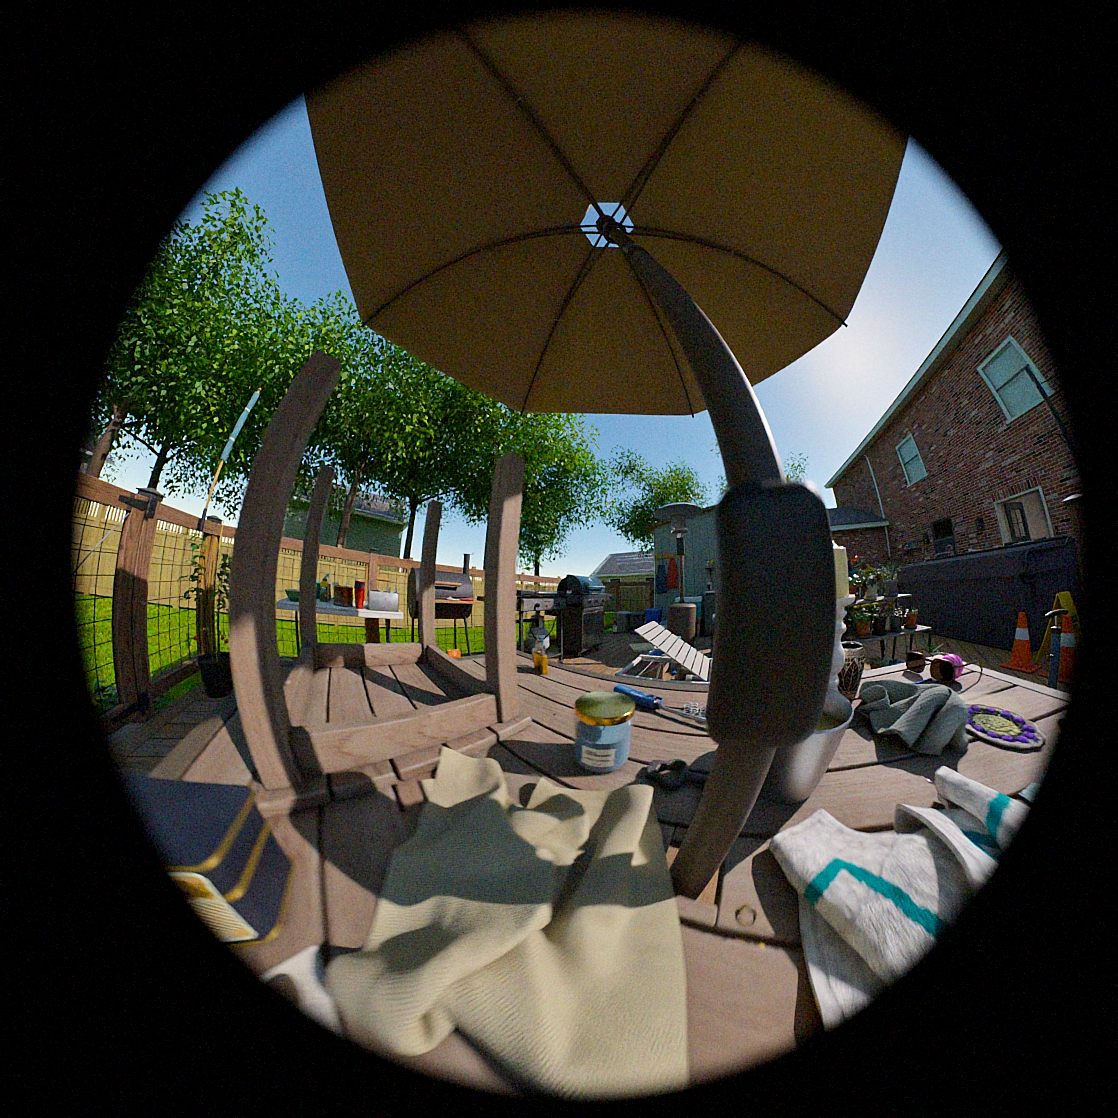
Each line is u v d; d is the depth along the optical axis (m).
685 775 0.163
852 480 4.502
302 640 0.176
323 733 0.068
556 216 0.247
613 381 1.025
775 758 0.098
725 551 0.079
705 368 0.098
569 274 0.528
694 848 0.051
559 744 0.268
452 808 0.104
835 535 4.463
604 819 0.122
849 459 4.165
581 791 0.167
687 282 0.449
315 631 0.213
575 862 0.071
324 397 0.088
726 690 0.067
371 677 0.281
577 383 1.059
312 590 0.217
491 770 0.175
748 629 0.065
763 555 0.065
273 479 0.053
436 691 0.336
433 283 0.371
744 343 0.564
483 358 0.800
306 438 0.084
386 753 0.122
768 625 0.060
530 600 2.312
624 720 0.215
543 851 0.069
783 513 0.061
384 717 0.145
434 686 0.354
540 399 1.210
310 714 0.096
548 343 0.884
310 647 0.185
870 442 2.635
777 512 0.062
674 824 0.104
